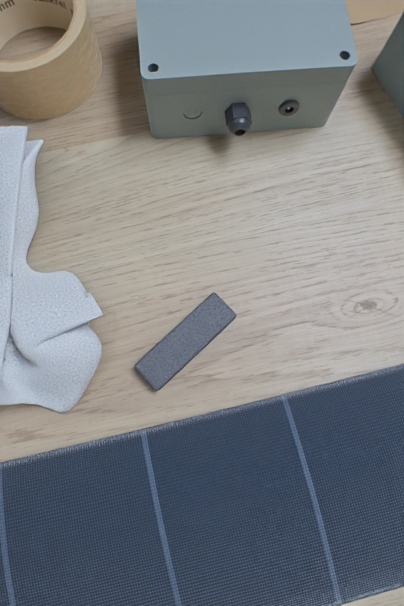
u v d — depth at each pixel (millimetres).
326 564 227
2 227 240
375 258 275
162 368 248
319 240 277
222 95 252
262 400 252
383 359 262
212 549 226
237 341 263
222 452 239
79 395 251
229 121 262
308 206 282
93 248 274
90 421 251
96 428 251
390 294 270
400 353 263
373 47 310
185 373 258
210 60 235
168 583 223
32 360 233
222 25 241
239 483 234
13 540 225
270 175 287
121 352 260
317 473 235
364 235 279
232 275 272
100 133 292
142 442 243
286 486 233
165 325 264
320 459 237
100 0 315
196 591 223
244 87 247
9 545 225
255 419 246
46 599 219
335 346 263
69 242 275
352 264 274
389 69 289
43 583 220
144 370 247
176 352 250
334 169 288
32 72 250
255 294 269
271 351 262
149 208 280
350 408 246
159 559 224
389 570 229
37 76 254
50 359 231
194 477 235
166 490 233
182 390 256
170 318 265
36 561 222
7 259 235
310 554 227
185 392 256
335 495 232
